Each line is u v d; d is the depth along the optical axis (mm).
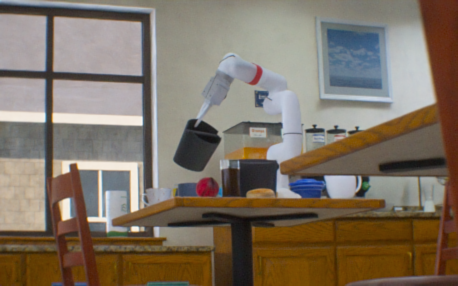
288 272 5343
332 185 3241
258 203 3031
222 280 5706
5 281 4866
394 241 5637
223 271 5694
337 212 3325
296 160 2174
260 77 3705
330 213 3354
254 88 6146
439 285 3374
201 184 3049
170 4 6033
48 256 4961
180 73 5982
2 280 4861
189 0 6084
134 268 5124
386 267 5569
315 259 5422
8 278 4874
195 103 5986
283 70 6241
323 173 2276
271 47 6237
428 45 439
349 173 2292
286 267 5344
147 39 6058
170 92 5938
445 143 435
